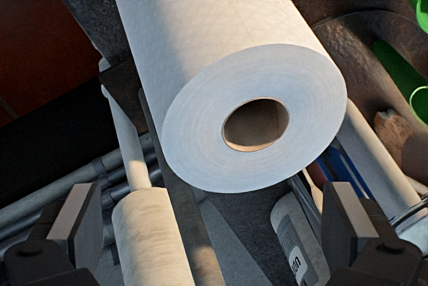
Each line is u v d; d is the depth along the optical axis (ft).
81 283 0.403
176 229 2.129
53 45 4.773
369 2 2.156
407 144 1.710
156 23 1.389
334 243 0.566
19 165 4.748
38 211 4.432
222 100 1.266
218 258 3.796
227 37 1.229
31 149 4.809
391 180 1.673
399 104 1.807
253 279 3.614
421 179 1.630
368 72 1.925
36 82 4.952
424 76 1.885
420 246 1.642
